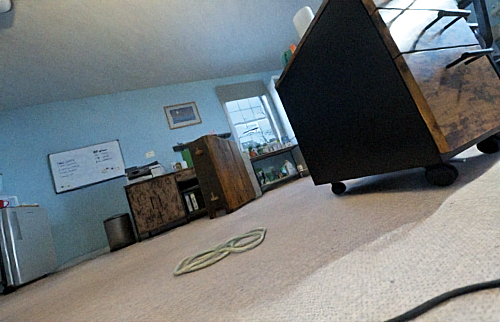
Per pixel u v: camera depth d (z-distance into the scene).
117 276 0.704
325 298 0.198
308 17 0.590
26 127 2.422
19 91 2.238
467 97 0.390
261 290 0.260
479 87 0.417
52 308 0.570
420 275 0.179
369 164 0.498
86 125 2.619
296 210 0.711
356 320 0.158
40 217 2.035
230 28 2.453
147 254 0.988
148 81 2.850
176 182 2.340
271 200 1.414
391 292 0.173
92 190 2.462
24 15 1.579
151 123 2.868
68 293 0.711
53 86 2.344
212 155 1.662
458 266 0.171
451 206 0.288
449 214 0.267
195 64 2.856
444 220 0.257
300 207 0.740
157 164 2.354
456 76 0.398
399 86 0.376
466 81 0.406
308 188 1.292
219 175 1.635
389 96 0.400
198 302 0.291
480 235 0.199
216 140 1.817
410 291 0.165
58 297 0.703
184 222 2.663
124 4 1.773
